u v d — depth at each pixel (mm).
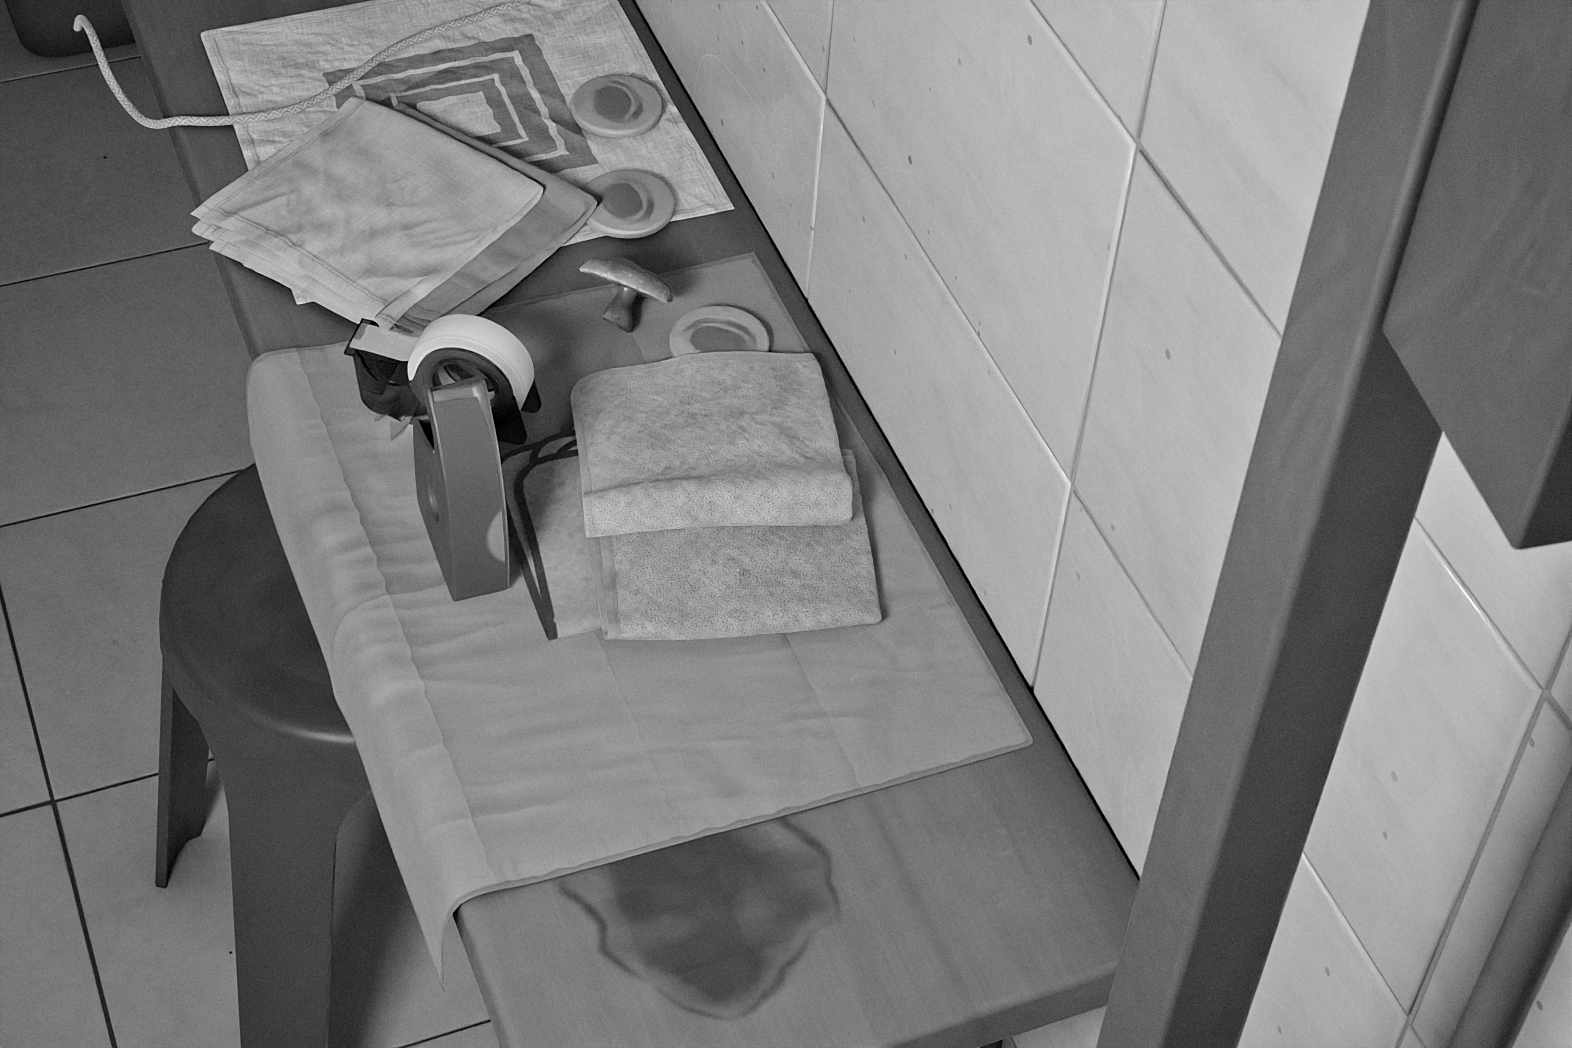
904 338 1387
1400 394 598
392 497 1387
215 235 1518
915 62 1282
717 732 1292
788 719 1301
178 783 2096
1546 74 495
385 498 1386
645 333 1486
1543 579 871
